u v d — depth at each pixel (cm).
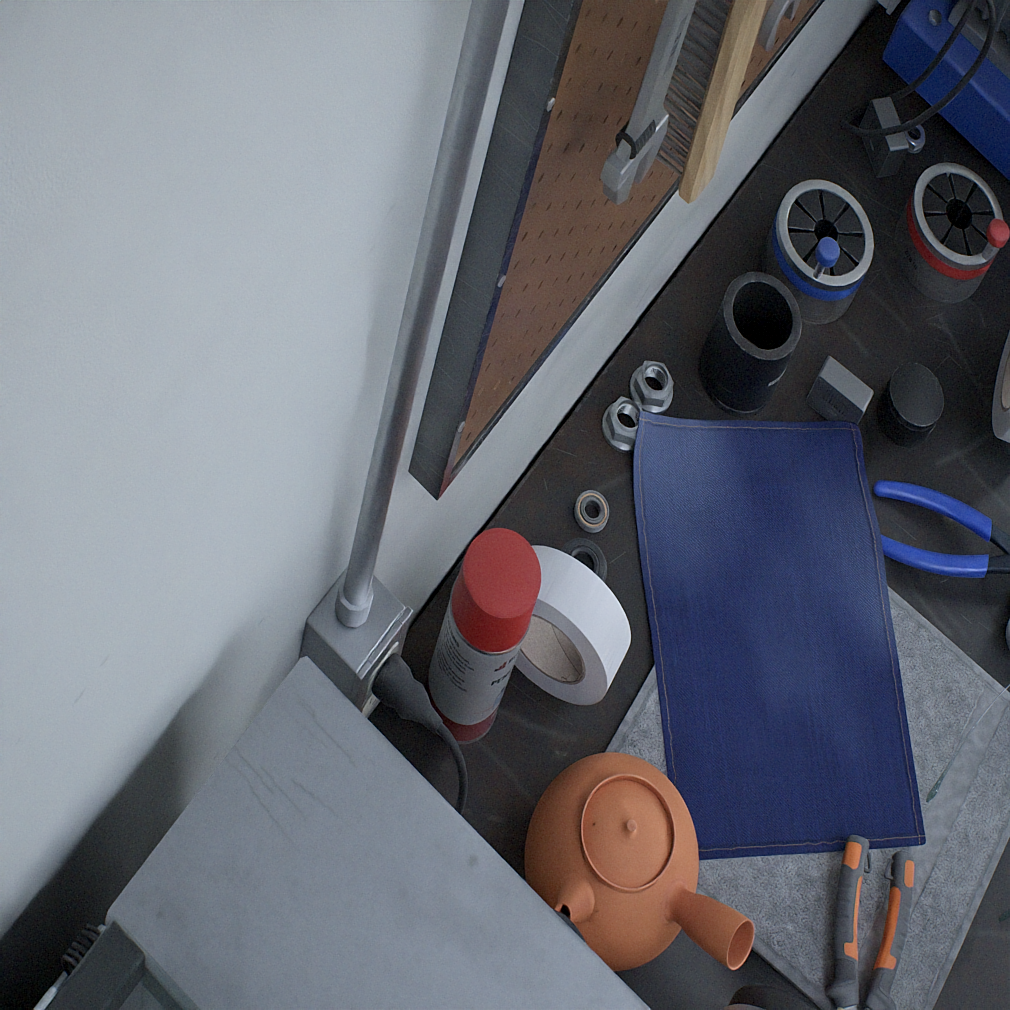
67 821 116.2
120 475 93.0
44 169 69.3
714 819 173.3
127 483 94.4
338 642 141.1
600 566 180.3
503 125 114.1
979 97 202.0
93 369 83.2
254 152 85.7
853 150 204.6
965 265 194.8
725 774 175.1
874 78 208.9
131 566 101.6
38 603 92.5
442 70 101.6
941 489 191.4
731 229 197.6
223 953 113.9
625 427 184.2
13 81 63.8
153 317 86.0
